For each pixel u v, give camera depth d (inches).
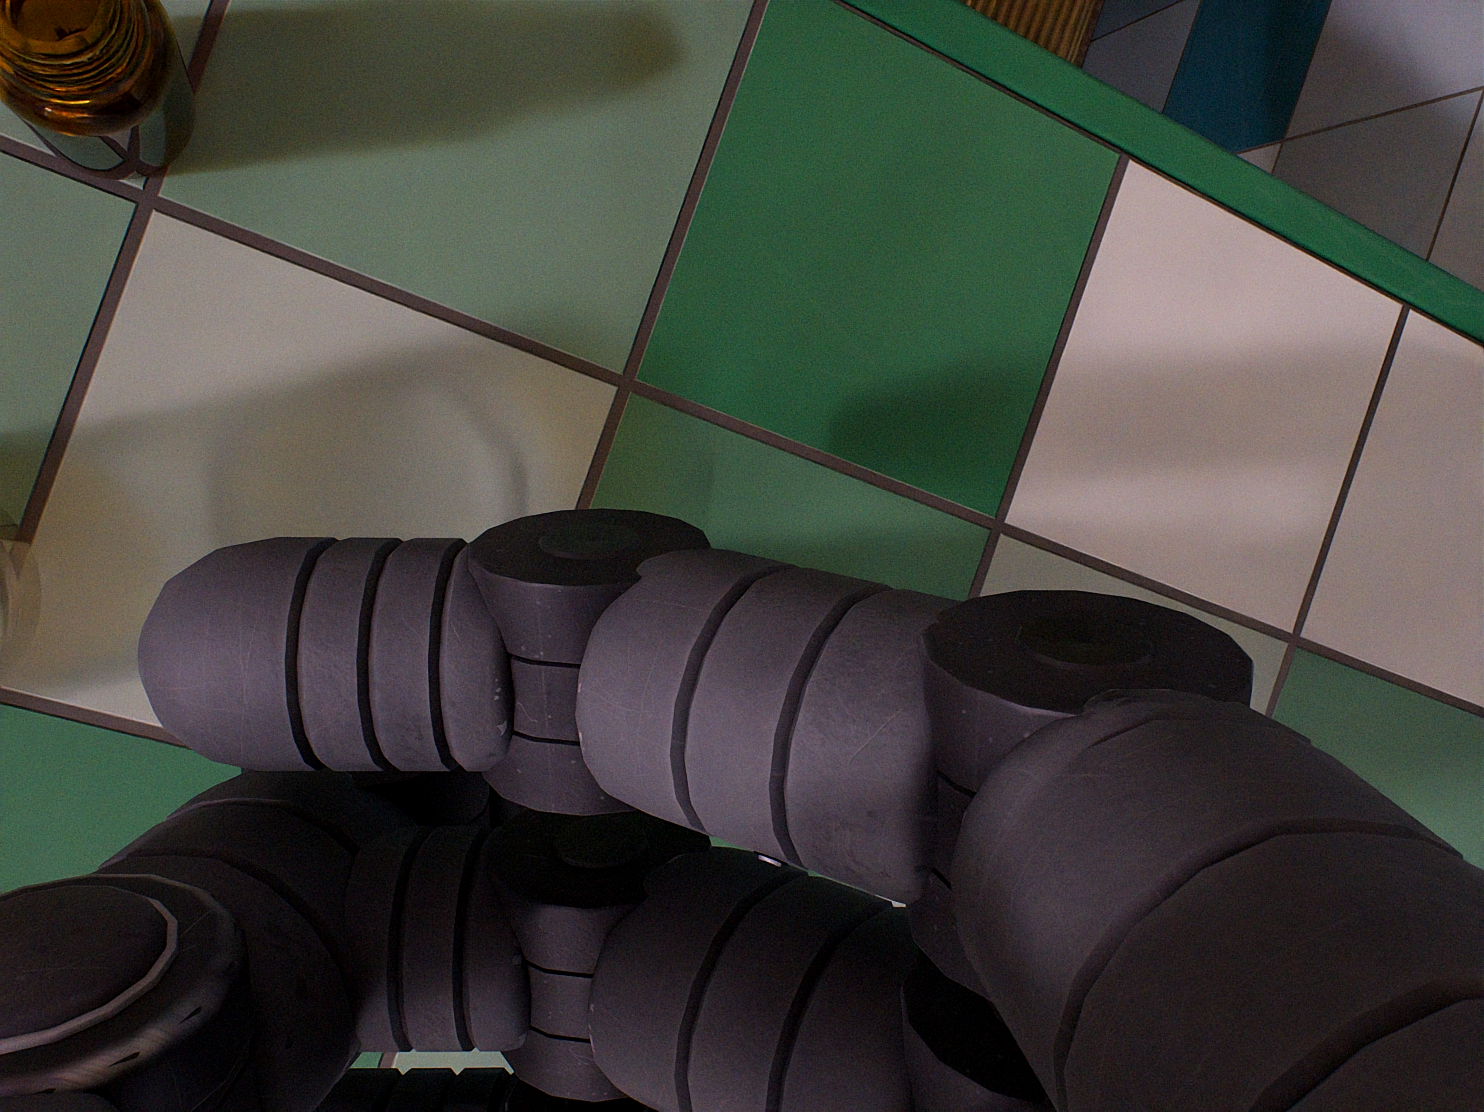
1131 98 10.88
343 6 8.66
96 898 4.93
